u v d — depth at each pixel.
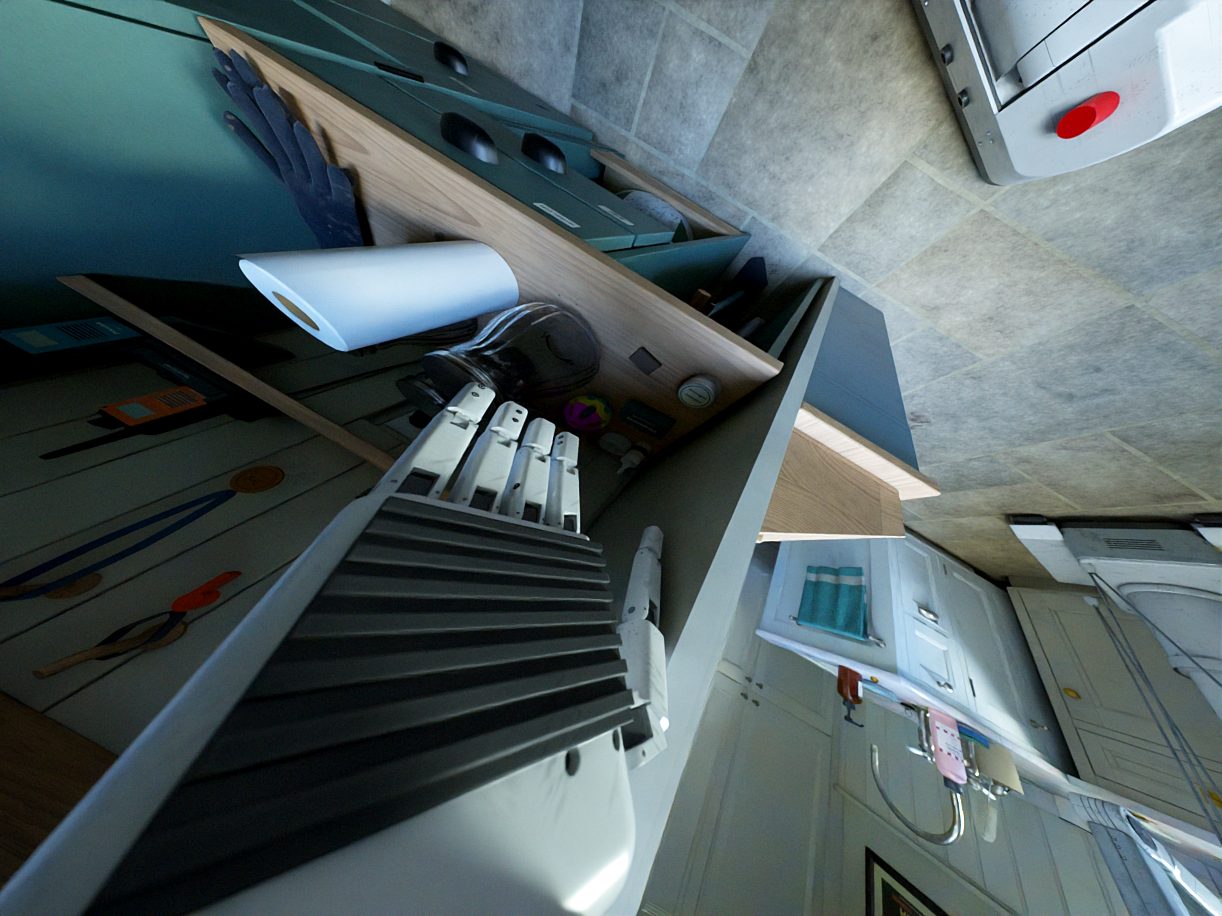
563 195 0.363
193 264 0.395
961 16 0.359
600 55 0.660
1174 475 0.782
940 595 1.162
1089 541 0.907
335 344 0.264
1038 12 0.299
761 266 0.828
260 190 0.389
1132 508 0.893
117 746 0.252
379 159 0.308
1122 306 0.600
